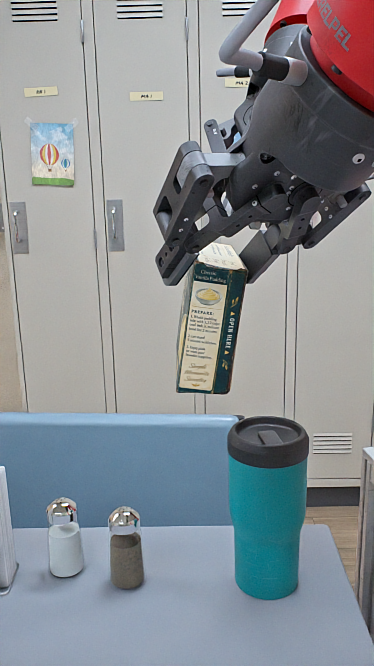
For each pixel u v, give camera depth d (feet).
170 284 1.273
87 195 6.028
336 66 0.859
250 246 1.375
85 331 6.401
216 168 1.019
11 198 6.044
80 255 6.188
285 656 1.752
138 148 5.904
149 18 5.598
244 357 6.458
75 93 5.777
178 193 1.052
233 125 1.652
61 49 5.676
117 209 6.055
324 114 0.905
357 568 4.097
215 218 1.133
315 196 1.117
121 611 1.950
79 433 2.800
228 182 1.115
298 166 0.974
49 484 2.844
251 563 1.964
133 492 2.813
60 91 5.774
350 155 0.945
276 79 0.886
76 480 2.830
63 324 6.383
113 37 5.644
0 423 2.830
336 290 6.255
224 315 1.217
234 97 5.771
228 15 5.583
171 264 1.231
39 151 5.915
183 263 1.221
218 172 1.031
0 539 2.007
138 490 2.810
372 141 0.925
